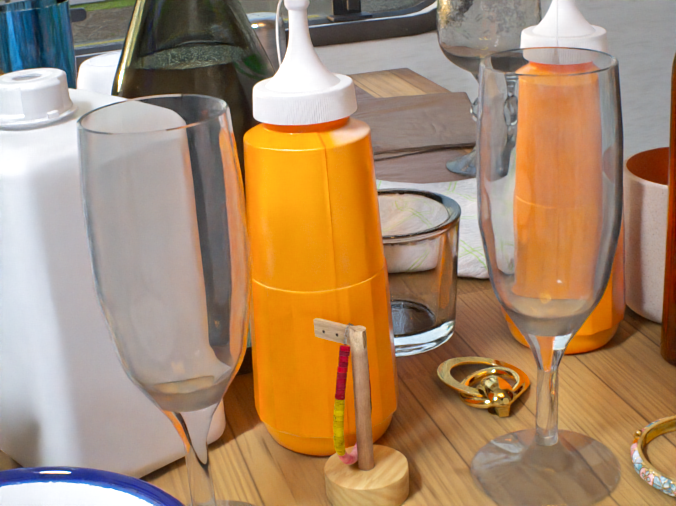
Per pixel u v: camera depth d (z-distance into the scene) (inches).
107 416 17.60
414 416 20.07
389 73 46.28
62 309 16.56
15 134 16.61
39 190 15.83
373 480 17.31
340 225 17.45
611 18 49.31
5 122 16.77
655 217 21.71
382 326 18.53
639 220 22.10
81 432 17.31
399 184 32.01
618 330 22.68
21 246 16.05
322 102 16.97
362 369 16.94
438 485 17.94
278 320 18.07
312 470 18.63
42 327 16.51
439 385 21.09
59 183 16.03
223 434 19.93
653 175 23.94
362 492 17.13
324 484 18.21
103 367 17.33
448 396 20.67
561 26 20.00
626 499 17.11
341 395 16.81
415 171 33.44
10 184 15.70
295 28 17.15
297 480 18.37
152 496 13.70
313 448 18.80
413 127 37.42
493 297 24.66
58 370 16.80
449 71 48.05
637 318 23.13
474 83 48.56
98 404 17.42
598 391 20.39
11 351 17.46
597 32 20.10
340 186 17.27
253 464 18.92
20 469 14.34
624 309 22.11
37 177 15.76
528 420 19.63
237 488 18.26
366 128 17.76
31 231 15.95
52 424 17.18
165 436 18.53
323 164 17.07
